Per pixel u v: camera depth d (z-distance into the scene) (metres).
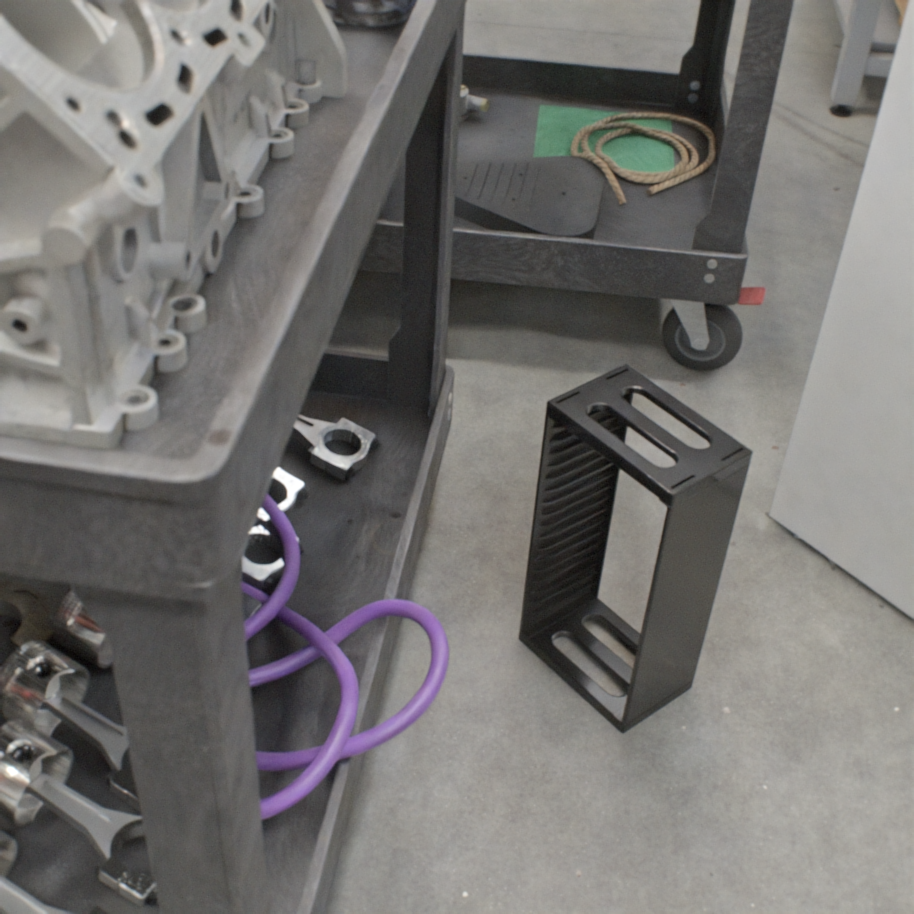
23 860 1.176
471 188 2.091
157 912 1.144
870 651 1.659
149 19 0.669
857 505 1.684
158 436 0.715
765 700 1.590
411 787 1.471
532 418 1.989
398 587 1.381
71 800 1.189
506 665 1.614
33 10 0.781
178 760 0.759
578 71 2.414
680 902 1.375
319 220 0.771
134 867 1.177
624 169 2.213
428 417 1.694
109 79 0.687
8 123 0.584
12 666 1.242
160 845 0.822
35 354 0.673
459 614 1.676
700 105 2.423
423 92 1.068
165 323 0.774
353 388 1.710
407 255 1.557
